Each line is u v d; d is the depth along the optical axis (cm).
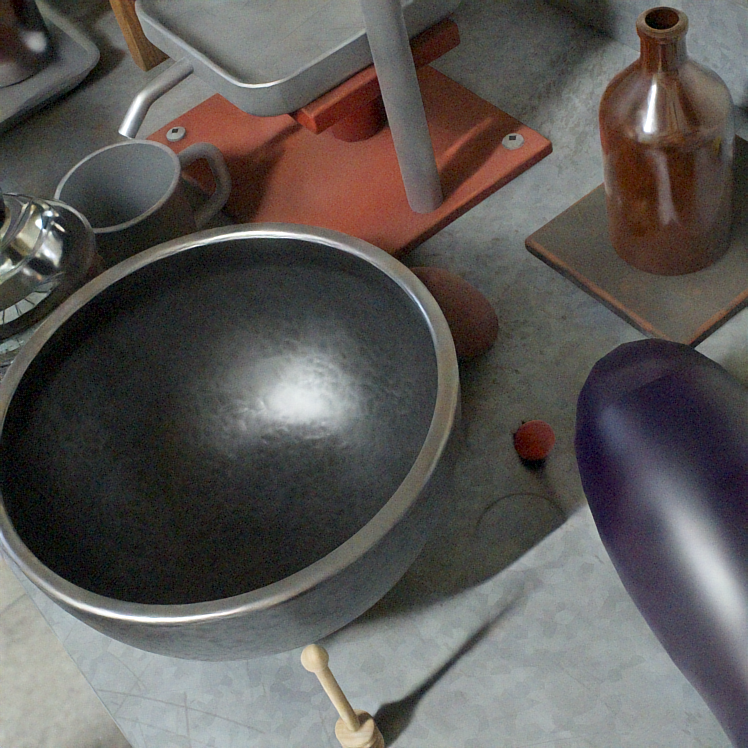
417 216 85.2
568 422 73.7
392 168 88.7
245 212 88.8
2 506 61.1
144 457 74.3
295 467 74.4
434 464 58.0
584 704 62.6
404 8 77.1
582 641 64.8
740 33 82.8
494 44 97.6
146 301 72.8
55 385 70.4
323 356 74.7
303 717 65.1
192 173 92.7
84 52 105.0
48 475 69.3
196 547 72.0
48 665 169.1
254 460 75.1
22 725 163.9
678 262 76.1
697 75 69.0
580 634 65.1
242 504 73.5
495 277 82.0
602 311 78.5
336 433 74.5
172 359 74.9
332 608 57.6
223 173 86.5
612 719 61.8
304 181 89.7
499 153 87.7
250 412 76.1
